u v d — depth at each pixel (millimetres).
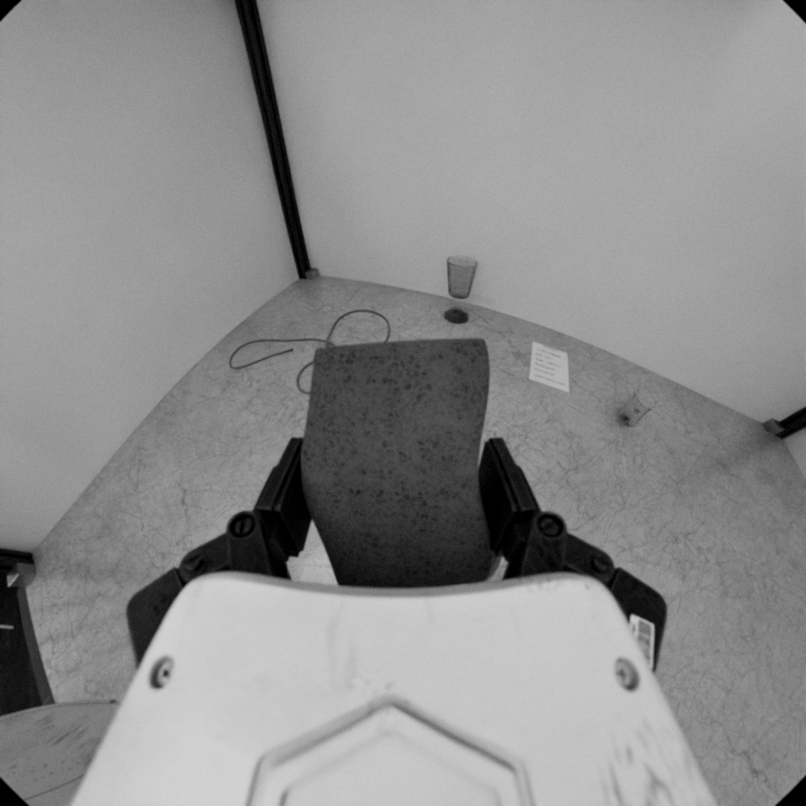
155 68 214
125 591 263
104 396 400
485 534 89
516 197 465
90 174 228
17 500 240
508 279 640
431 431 91
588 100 250
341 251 804
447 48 266
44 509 288
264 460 453
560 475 415
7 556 210
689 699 149
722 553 260
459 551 89
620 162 300
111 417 425
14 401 228
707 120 178
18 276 194
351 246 773
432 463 91
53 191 193
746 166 184
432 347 93
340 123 455
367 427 92
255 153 504
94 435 389
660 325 479
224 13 231
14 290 195
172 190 377
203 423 508
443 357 92
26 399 246
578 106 265
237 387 575
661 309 452
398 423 91
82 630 205
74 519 327
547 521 69
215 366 631
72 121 168
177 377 595
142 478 411
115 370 414
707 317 387
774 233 211
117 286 361
